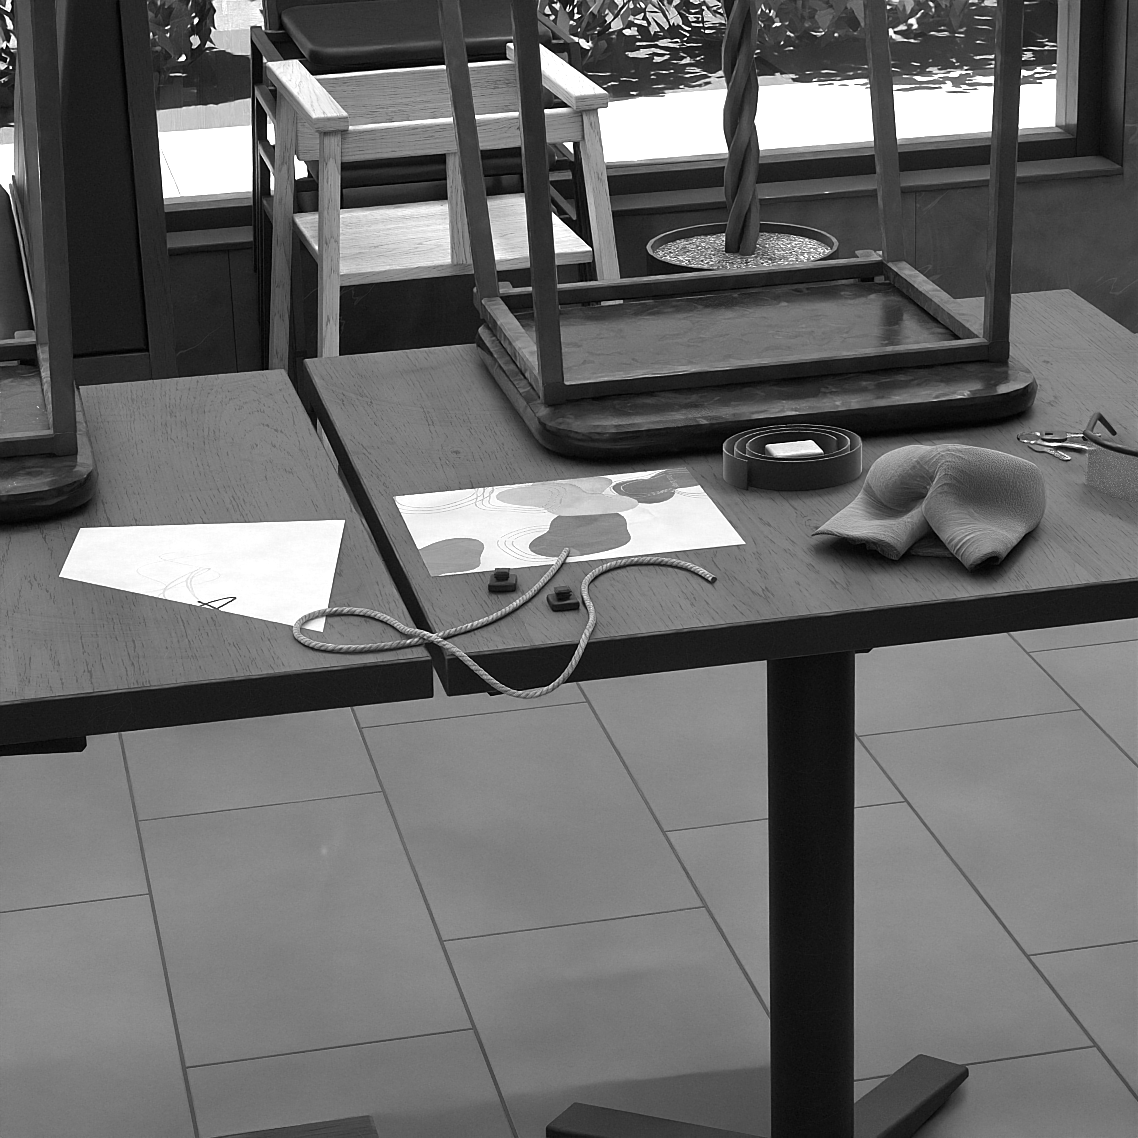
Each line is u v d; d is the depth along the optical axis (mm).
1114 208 5328
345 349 5108
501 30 4466
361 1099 2978
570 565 2229
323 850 3514
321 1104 2971
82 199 3778
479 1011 3138
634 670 2104
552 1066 3026
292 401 2663
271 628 2128
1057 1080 2969
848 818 2589
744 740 3773
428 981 3203
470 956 3254
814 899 2599
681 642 2104
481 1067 3029
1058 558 2210
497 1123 2926
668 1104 2950
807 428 2441
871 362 2555
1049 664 3975
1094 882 3372
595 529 2300
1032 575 2178
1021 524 2240
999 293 2560
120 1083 3022
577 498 2370
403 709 3902
